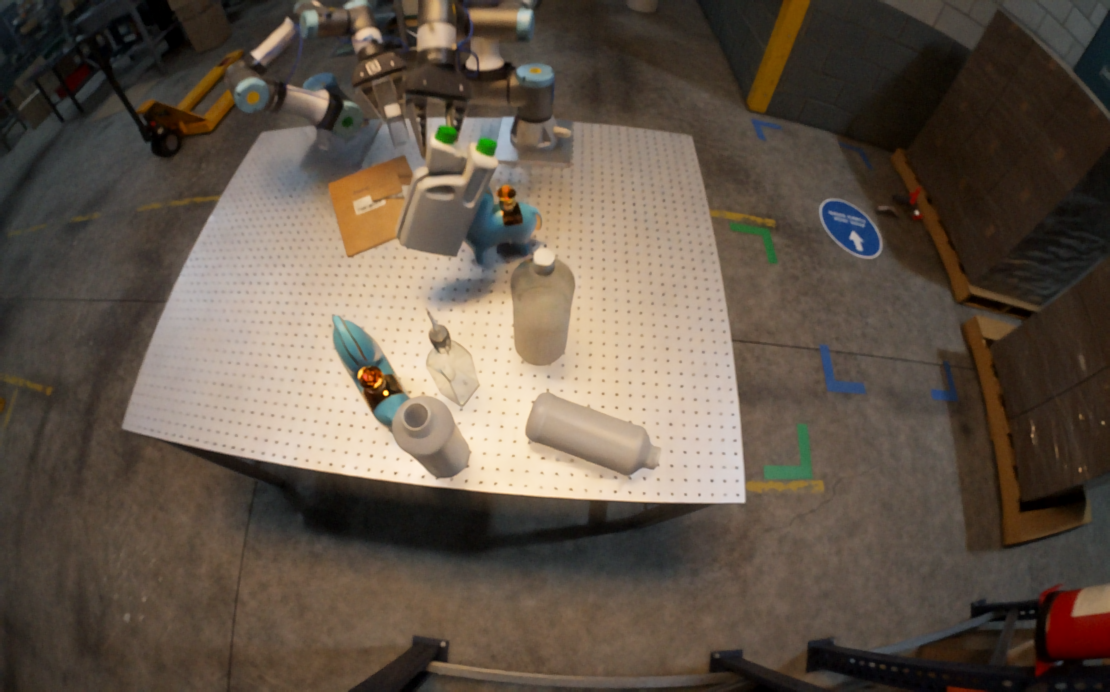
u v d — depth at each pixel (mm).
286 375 813
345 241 948
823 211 2059
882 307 1807
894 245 1993
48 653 987
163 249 1928
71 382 1581
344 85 2508
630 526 1413
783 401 1602
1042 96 987
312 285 903
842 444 1524
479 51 851
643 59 2648
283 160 1091
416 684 956
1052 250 1317
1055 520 1179
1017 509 1247
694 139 2252
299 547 1354
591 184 1031
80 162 2456
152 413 768
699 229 978
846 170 2241
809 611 1263
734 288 1819
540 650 1242
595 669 1214
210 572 1285
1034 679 358
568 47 2690
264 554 1333
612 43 2742
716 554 1367
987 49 1249
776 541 1378
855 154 2330
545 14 2963
